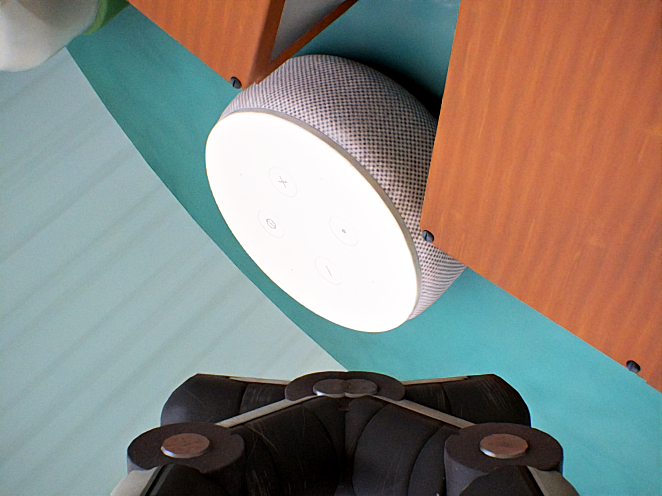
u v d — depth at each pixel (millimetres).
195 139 520
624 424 454
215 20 341
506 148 297
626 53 255
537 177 297
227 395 204
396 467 187
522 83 280
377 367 545
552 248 310
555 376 462
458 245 335
